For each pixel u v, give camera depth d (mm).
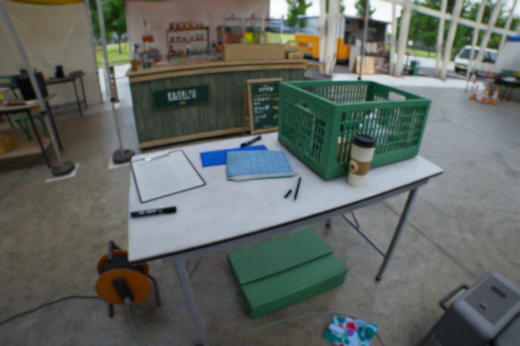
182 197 792
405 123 951
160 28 4505
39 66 3798
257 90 2604
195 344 995
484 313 696
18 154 2148
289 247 1403
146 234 640
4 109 1878
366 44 7875
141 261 576
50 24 3595
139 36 4389
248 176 899
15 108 1911
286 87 998
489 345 651
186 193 811
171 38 4448
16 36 1623
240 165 953
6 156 2103
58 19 3611
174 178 878
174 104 2584
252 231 680
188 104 2649
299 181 871
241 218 717
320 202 789
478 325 671
